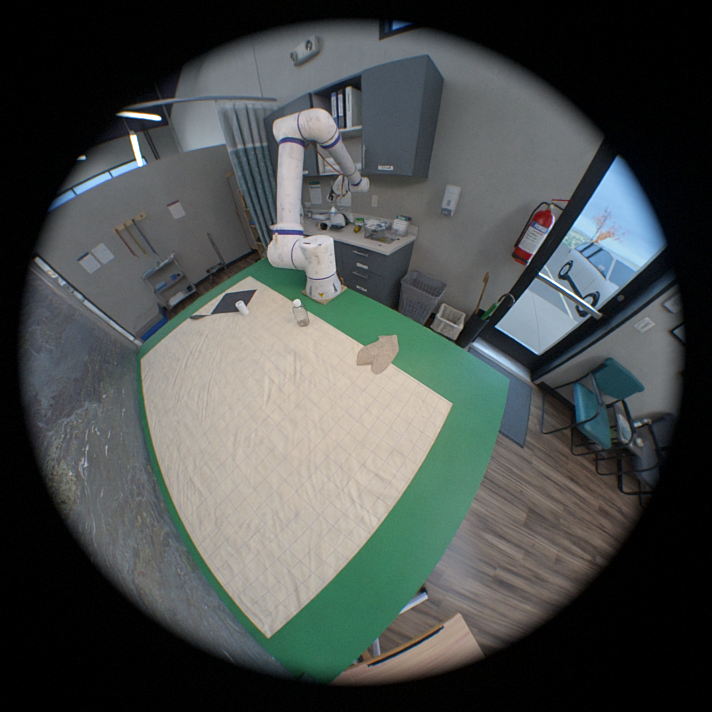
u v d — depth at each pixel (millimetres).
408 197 1161
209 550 259
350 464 443
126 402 439
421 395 560
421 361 640
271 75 600
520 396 1341
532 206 631
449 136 630
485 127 471
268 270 1096
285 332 738
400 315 787
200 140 1697
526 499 810
